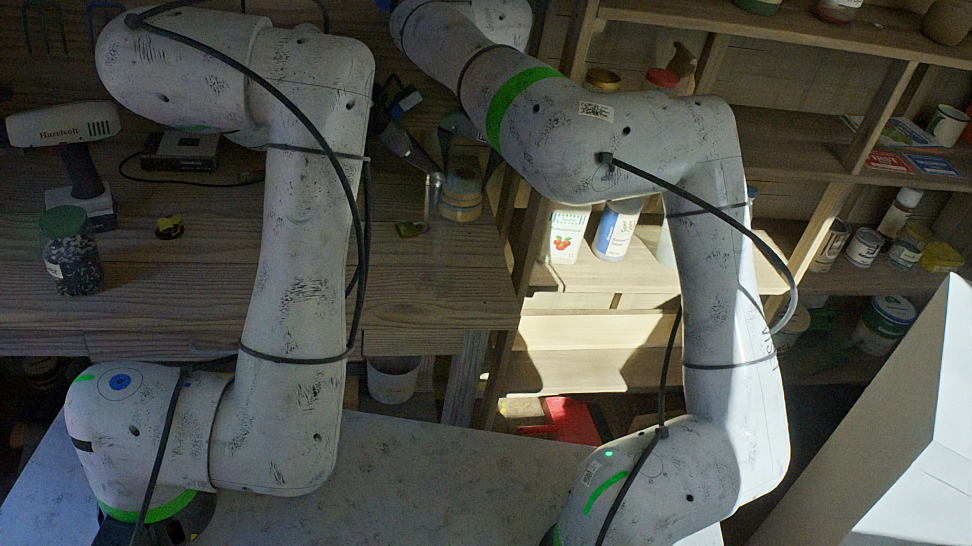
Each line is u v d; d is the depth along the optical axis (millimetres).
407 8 1035
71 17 1226
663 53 1523
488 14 1066
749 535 1926
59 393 1615
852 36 1223
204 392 752
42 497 881
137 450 723
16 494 877
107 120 1075
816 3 1363
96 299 1071
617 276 1548
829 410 2270
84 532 856
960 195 1863
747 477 813
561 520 856
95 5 1202
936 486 938
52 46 1254
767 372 831
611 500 746
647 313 1996
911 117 1693
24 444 1512
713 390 838
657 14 1117
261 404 731
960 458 895
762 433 828
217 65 674
